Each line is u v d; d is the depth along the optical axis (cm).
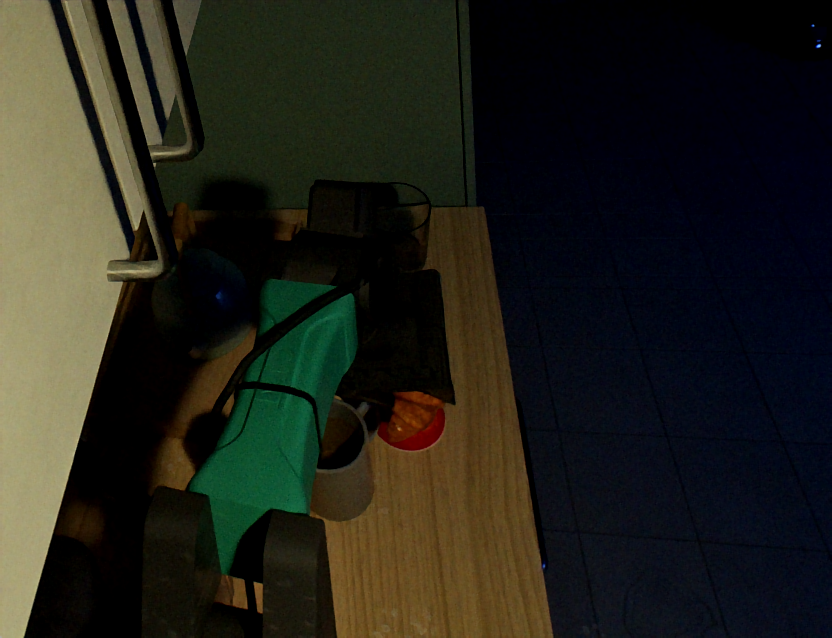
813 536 154.3
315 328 56.7
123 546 90.9
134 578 88.0
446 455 91.9
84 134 40.9
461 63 116.8
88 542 92.0
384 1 113.5
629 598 152.2
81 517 94.4
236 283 107.7
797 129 233.3
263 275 62.0
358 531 87.3
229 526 46.1
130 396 105.2
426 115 122.0
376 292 64.1
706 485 164.8
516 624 78.0
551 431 179.4
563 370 189.9
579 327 197.7
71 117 39.5
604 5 296.7
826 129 231.3
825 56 252.5
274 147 130.3
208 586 45.6
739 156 229.9
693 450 170.5
